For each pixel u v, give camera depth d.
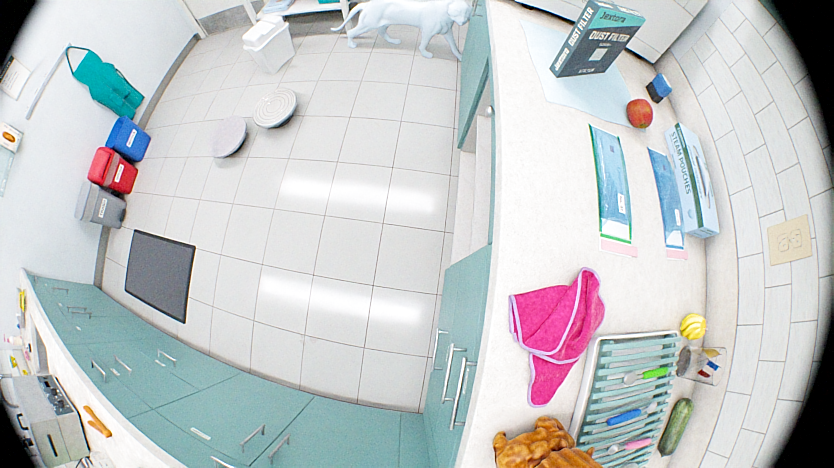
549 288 0.339
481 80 0.788
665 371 0.259
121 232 1.298
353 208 1.314
